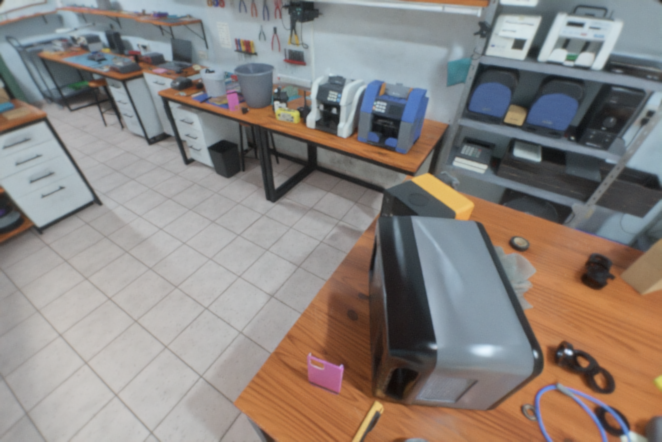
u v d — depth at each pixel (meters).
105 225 2.394
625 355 0.738
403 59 2.044
